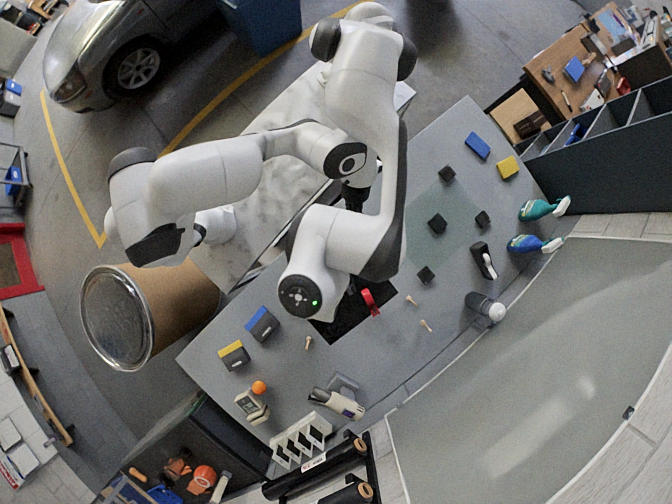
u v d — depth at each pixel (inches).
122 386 81.46
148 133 72.48
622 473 6.90
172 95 71.24
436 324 41.85
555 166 34.68
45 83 40.23
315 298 14.83
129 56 51.21
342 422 43.62
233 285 41.51
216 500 33.55
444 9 67.41
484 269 39.61
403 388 41.87
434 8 67.48
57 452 42.65
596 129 25.46
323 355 42.33
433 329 41.93
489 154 39.18
